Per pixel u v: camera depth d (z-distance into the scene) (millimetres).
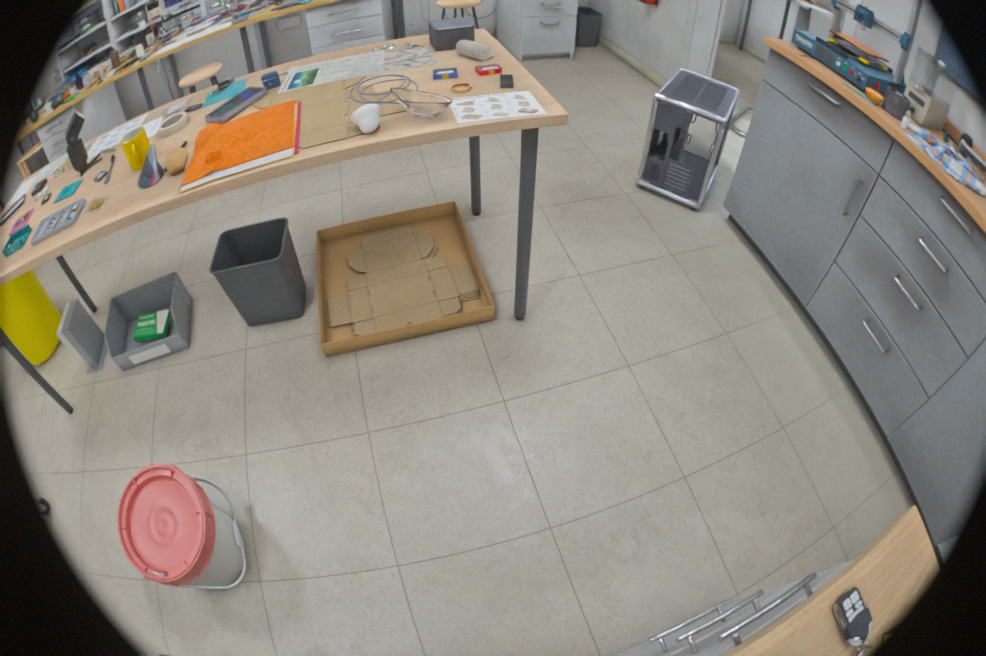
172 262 1707
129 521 759
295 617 874
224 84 1139
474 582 989
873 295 1136
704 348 1465
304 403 1308
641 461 1211
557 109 965
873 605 305
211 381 1332
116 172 881
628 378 1393
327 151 852
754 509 1086
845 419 1251
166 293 1487
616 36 3196
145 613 755
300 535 1035
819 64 1128
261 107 1020
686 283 1658
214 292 1594
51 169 978
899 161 917
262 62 2681
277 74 1081
